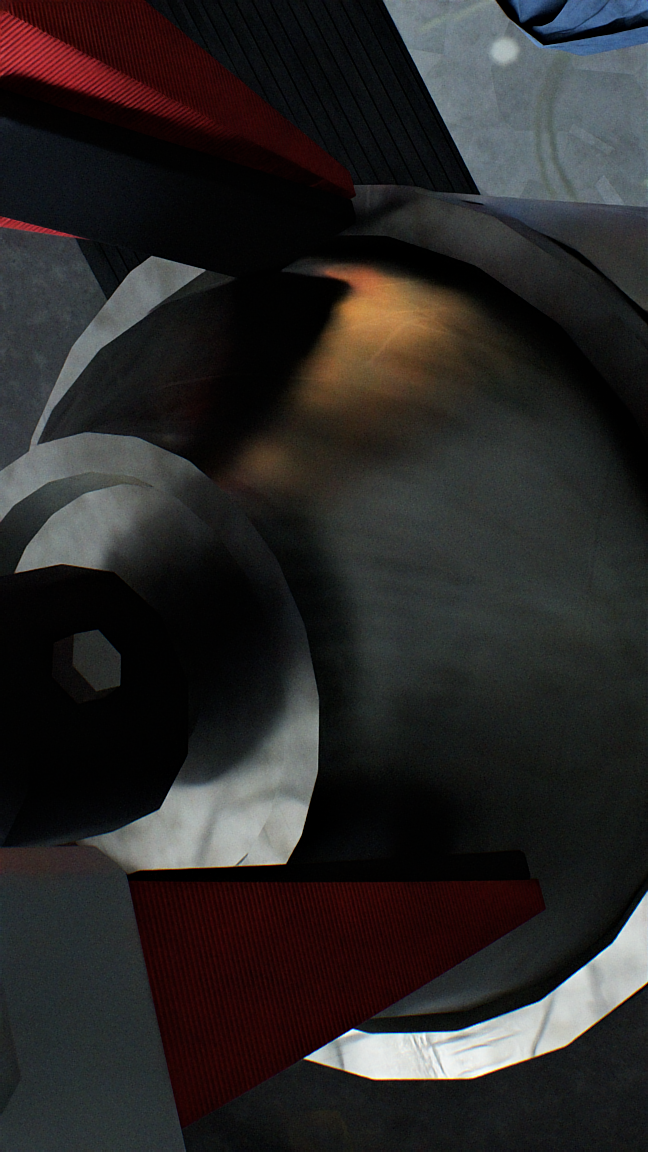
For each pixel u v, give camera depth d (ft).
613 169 1.626
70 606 0.377
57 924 0.249
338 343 0.426
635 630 0.405
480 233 0.447
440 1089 5.304
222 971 0.286
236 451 0.405
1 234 5.089
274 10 4.664
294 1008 0.297
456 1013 0.450
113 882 0.259
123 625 0.379
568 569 0.399
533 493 0.404
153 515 0.411
